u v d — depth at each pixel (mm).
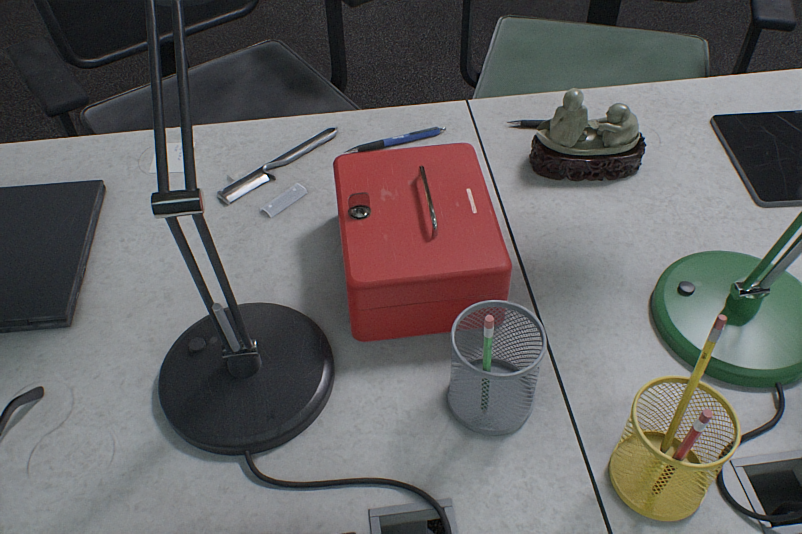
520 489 641
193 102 1524
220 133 988
